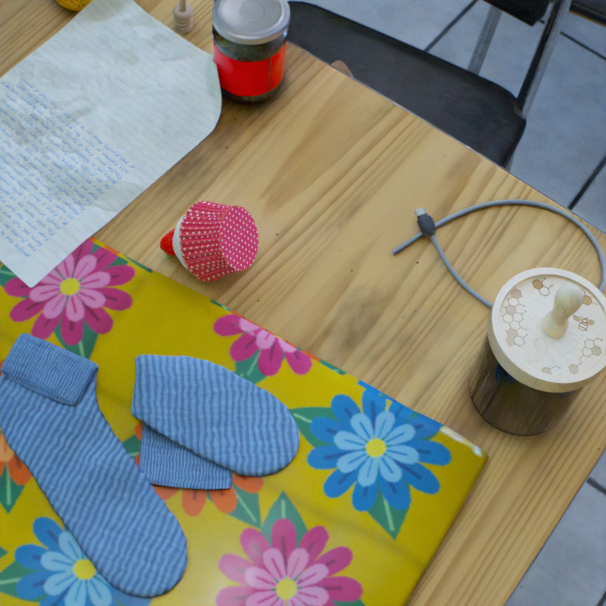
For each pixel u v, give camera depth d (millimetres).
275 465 885
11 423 872
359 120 1046
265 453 888
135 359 889
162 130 1016
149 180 991
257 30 947
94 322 923
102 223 966
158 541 848
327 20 1481
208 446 881
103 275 942
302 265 973
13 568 827
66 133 1003
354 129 1041
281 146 1023
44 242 948
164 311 935
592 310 851
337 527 868
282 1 964
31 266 937
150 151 1004
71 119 1010
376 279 976
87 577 833
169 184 992
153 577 835
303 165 1017
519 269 997
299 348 938
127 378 906
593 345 838
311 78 1062
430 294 976
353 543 858
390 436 907
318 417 911
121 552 840
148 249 962
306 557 857
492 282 988
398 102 1429
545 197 1035
